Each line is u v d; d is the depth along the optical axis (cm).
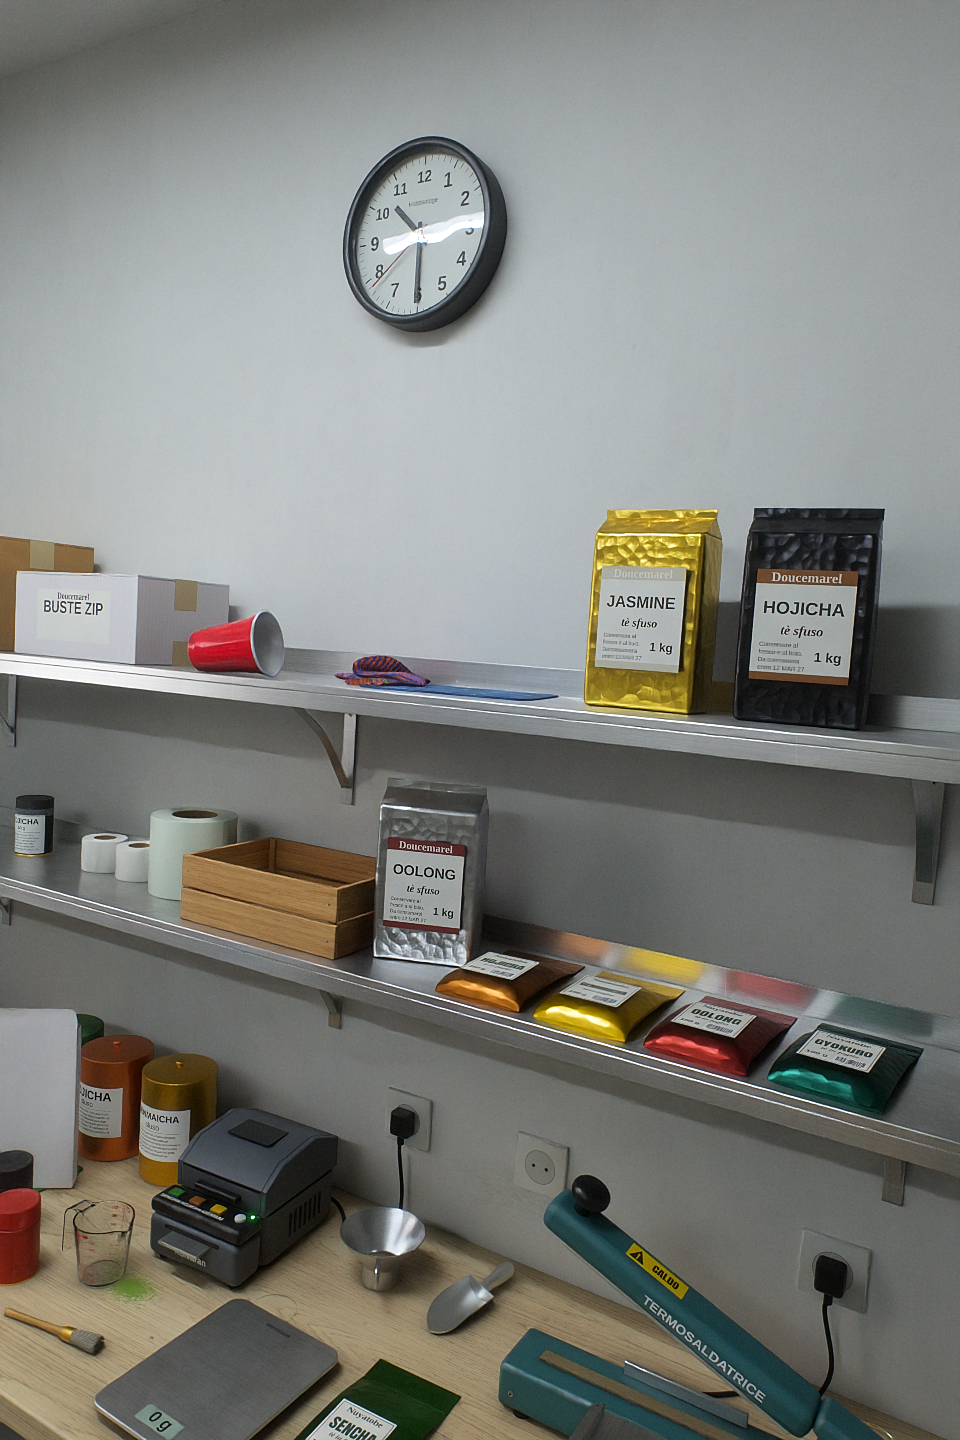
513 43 147.0
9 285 206.7
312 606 169.8
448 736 157.1
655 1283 115.0
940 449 120.5
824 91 125.6
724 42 131.7
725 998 135.0
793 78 127.5
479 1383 128.1
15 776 211.6
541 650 148.4
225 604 173.8
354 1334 135.5
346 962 139.7
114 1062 173.0
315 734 170.5
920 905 123.5
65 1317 135.2
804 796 130.0
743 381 132.0
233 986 182.2
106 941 199.1
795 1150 132.3
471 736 155.0
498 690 146.5
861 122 123.6
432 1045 160.7
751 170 130.5
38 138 200.5
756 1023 119.4
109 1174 170.4
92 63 191.9
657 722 112.2
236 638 145.0
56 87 197.3
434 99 154.1
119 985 197.7
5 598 177.9
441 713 126.5
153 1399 119.1
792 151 127.8
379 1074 166.3
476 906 139.9
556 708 118.6
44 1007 209.6
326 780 169.6
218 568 180.3
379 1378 127.5
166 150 183.0
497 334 150.1
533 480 148.0
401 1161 161.9
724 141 132.1
